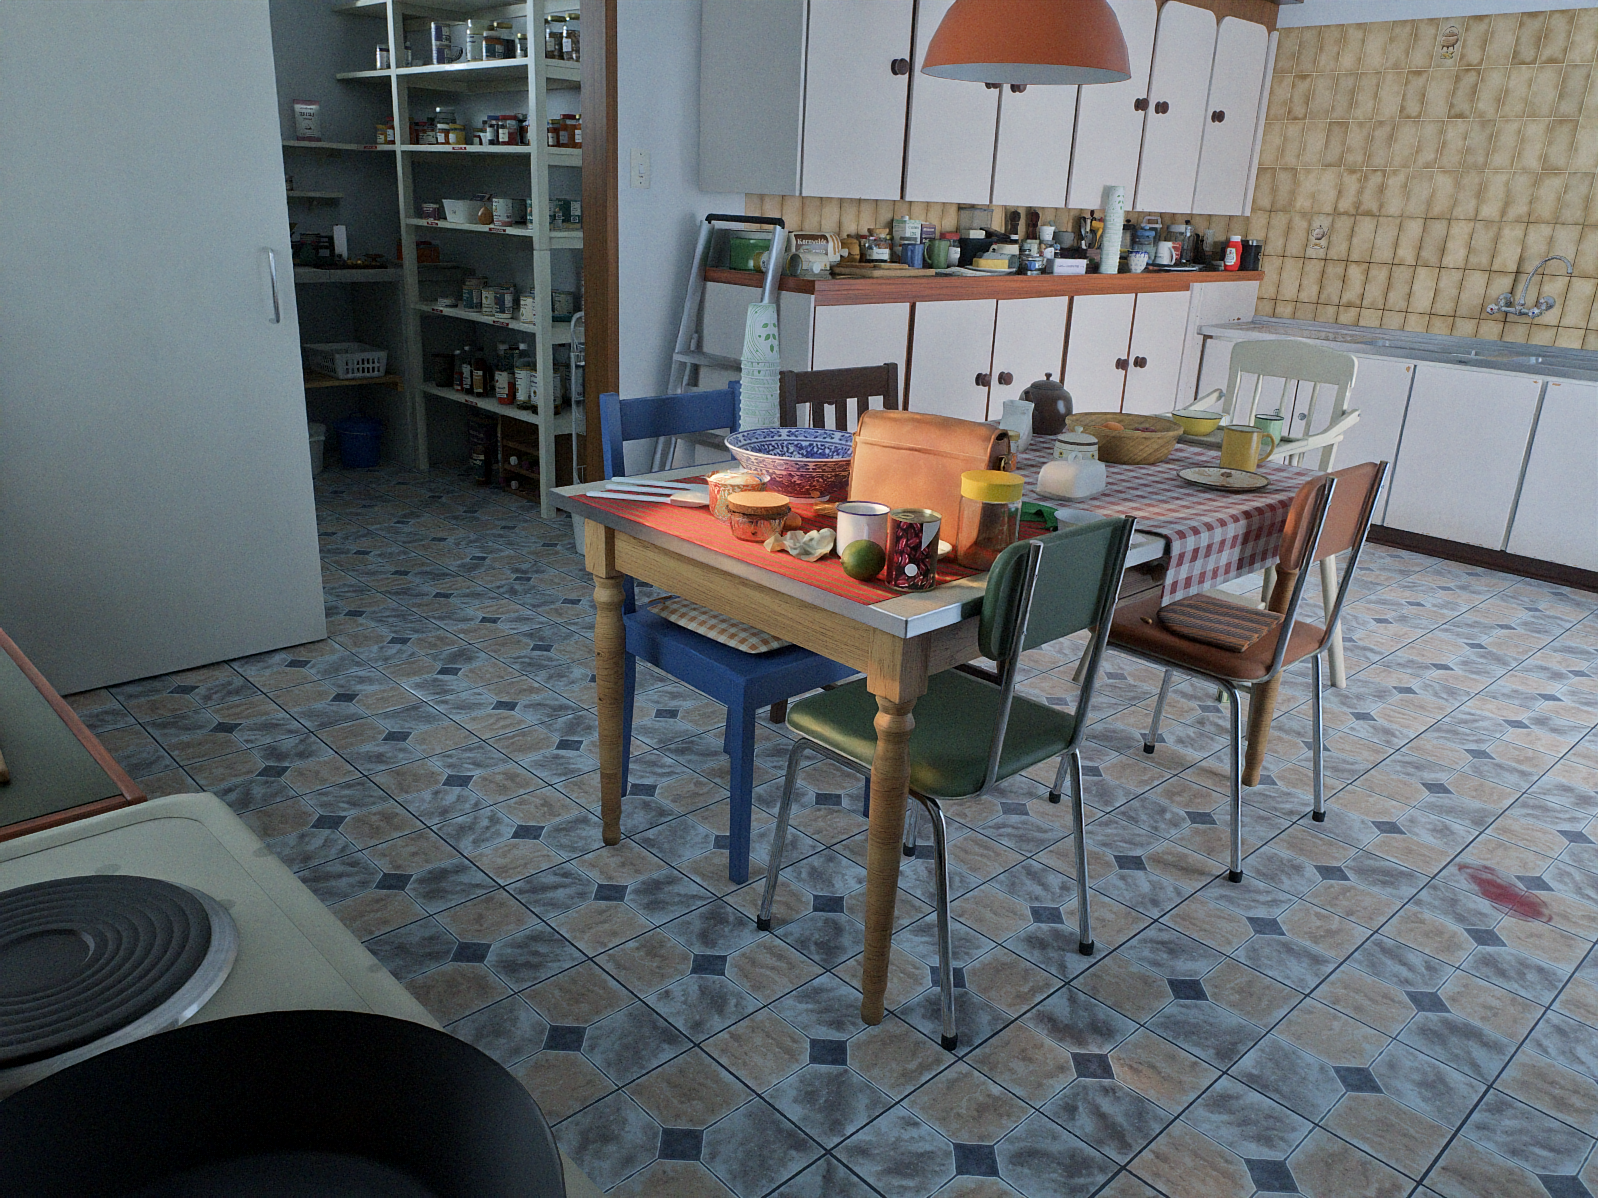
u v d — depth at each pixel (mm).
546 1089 1801
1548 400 4469
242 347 3103
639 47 3726
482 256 5502
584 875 2363
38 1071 543
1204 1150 1742
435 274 5431
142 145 2827
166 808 775
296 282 5020
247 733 2893
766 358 2355
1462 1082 1904
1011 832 2599
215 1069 493
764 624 1970
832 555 1904
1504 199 4910
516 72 4688
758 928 2214
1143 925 2283
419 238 5896
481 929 2178
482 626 3656
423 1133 486
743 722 2234
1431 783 2916
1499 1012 2078
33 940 627
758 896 2320
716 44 3823
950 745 1953
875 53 3772
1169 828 2646
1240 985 2119
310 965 633
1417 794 2857
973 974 2115
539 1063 1854
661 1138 1718
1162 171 5066
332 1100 498
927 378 4232
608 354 3946
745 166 3837
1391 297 5298
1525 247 4890
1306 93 5388
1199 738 3106
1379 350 4863
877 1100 1810
